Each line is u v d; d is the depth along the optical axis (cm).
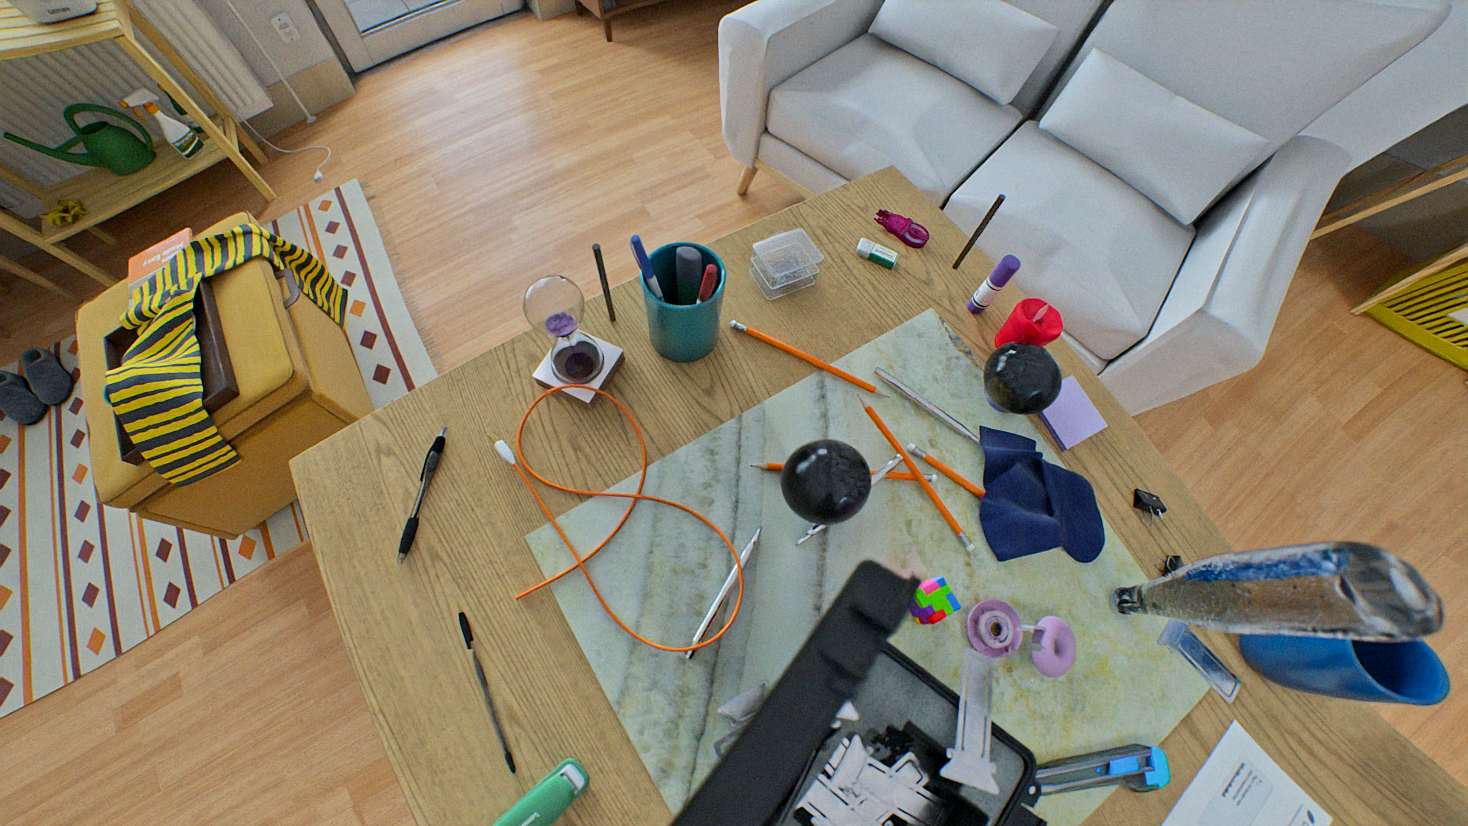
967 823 34.8
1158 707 40.8
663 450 50.2
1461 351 136.1
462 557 46.7
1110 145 99.8
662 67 185.6
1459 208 145.9
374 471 49.7
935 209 61.5
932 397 51.9
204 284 93.9
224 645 111.9
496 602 45.3
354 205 161.2
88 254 160.2
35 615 113.3
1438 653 108.1
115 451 84.6
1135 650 42.6
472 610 45.0
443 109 179.2
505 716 41.9
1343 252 156.9
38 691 106.8
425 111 179.3
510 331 141.8
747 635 44.0
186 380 83.4
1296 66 82.7
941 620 44.2
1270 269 81.2
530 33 197.6
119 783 100.2
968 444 50.0
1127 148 97.8
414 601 45.2
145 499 88.6
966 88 116.6
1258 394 134.8
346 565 46.4
